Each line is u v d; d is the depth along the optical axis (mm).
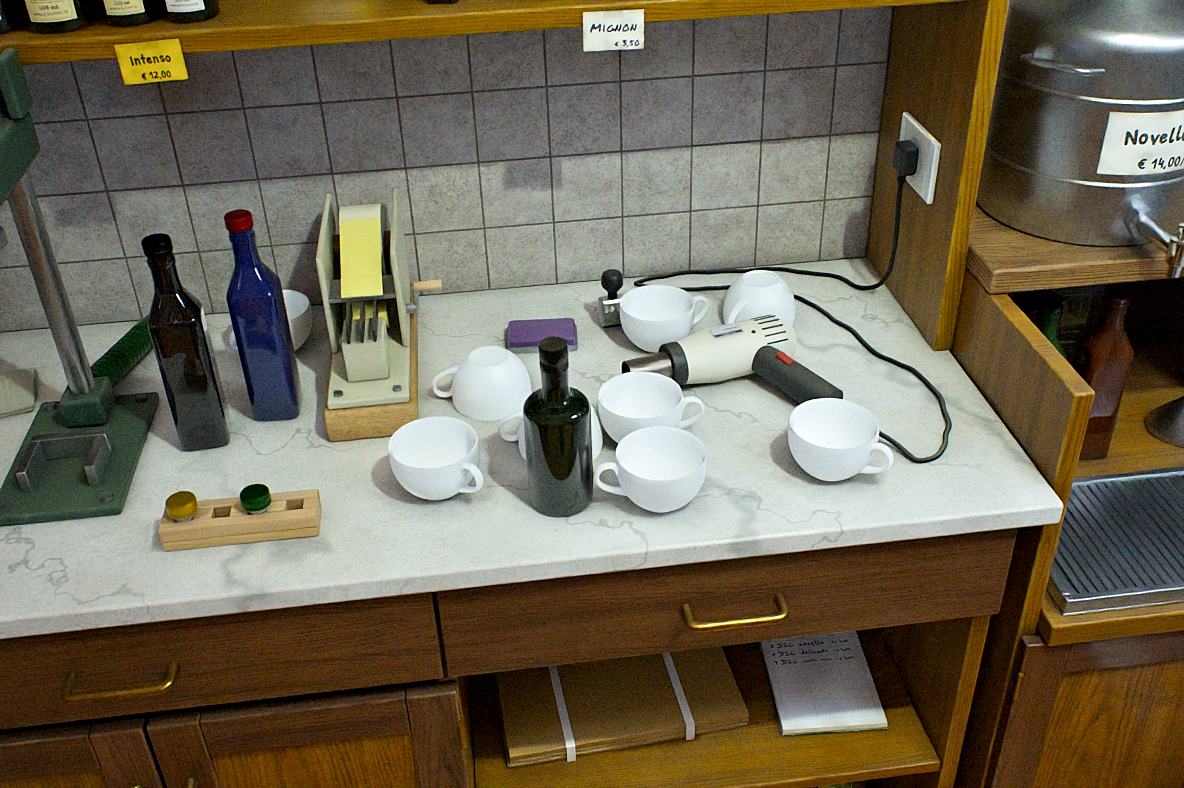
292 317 1667
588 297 1742
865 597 1366
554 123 1640
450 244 1721
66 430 1466
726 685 1681
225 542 1288
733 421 1461
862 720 1641
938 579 1365
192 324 1351
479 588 1283
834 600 1362
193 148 1595
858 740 1629
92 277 1679
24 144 1271
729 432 1441
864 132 1707
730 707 1647
